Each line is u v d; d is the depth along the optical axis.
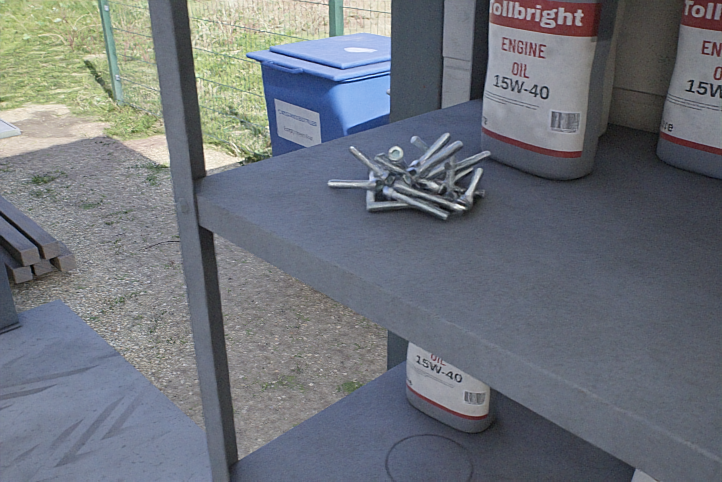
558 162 0.599
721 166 0.601
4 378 2.514
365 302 0.460
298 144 2.806
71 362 2.599
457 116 0.799
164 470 2.098
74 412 2.342
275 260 0.528
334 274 0.477
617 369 0.364
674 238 0.505
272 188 0.600
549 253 0.485
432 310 0.418
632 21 0.728
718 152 0.599
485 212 0.550
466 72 0.908
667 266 0.466
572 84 0.570
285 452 0.788
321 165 0.652
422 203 0.537
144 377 2.512
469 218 0.540
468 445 0.796
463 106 0.838
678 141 0.625
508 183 0.606
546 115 0.590
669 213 0.545
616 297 0.430
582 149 0.595
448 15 0.901
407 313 0.432
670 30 0.703
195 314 0.660
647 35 0.722
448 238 0.508
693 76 0.600
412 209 0.557
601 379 0.356
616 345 0.384
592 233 0.514
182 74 0.583
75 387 2.463
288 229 0.524
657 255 0.481
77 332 2.782
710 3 0.570
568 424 0.363
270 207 0.563
